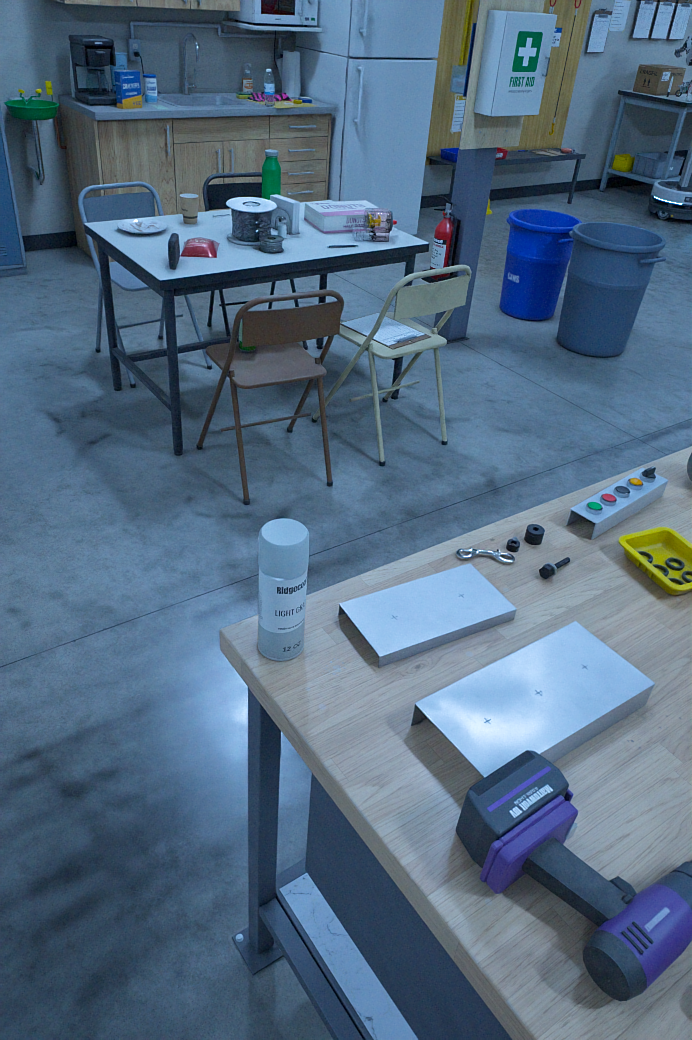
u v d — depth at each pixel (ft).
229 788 6.348
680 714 3.473
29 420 10.991
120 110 14.780
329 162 17.960
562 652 3.547
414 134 18.098
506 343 14.508
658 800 3.096
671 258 19.903
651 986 2.516
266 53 17.692
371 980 4.591
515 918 2.668
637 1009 2.456
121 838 5.928
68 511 9.293
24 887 5.571
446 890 2.733
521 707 3.262
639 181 27.118
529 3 11.555
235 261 9.674
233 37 17.114
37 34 15.052
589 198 24.896
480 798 2.750
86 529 9.031
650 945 2.421
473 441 11.363
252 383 9.046
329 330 8.914
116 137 14.975
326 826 3.828
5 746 6.532
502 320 15.472
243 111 15.971
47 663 7.314
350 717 3.333
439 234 13.153
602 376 13.574
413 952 3.399
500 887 2.680
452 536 9.406
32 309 14.302
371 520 9.564
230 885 5.685
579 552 4.415
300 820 6.155
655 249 13.081
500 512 9.899
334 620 3.820
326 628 3.770
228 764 6.536
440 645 3.724
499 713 3.227
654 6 23.304
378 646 3.592
